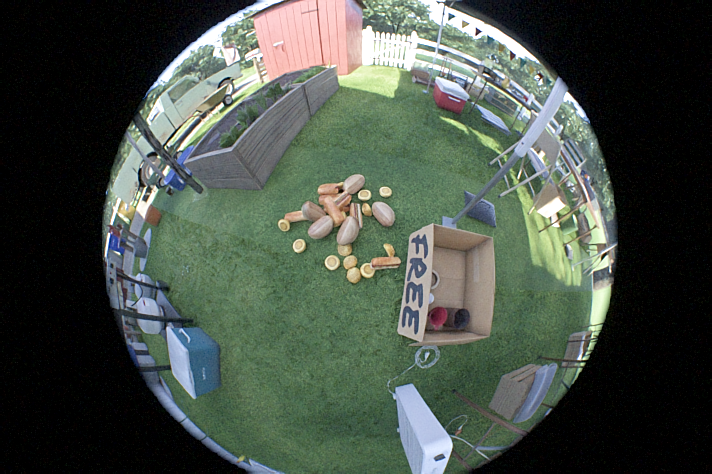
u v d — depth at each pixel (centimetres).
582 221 77.4
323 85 123.2
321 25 82.7
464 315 63.3
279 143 101.7
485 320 51.4
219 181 92.7
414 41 147.2
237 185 96.4
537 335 57.4
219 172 80.8
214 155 63.1
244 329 68.0
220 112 191.0
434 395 54.7
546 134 35.5
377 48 189.0
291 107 95.3
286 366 62.3
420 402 39.1
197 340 49.6
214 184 98.0
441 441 13.8
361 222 86.6
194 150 72.4
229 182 93.1
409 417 31.2
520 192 101.5
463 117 142.0
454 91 115.4
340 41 121.9
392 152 109.7
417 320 53.6
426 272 58.1
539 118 15.4
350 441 41.5
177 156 126.4
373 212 86.9
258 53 148.6
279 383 57.9
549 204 77.9
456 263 81.7
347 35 111.3
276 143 98.8
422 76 207.9
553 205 75.4
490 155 117.5
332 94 153.0
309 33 97.0
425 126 124.9
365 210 86.3
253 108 70.0
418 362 62.6
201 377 35.8
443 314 62.8
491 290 53.6
